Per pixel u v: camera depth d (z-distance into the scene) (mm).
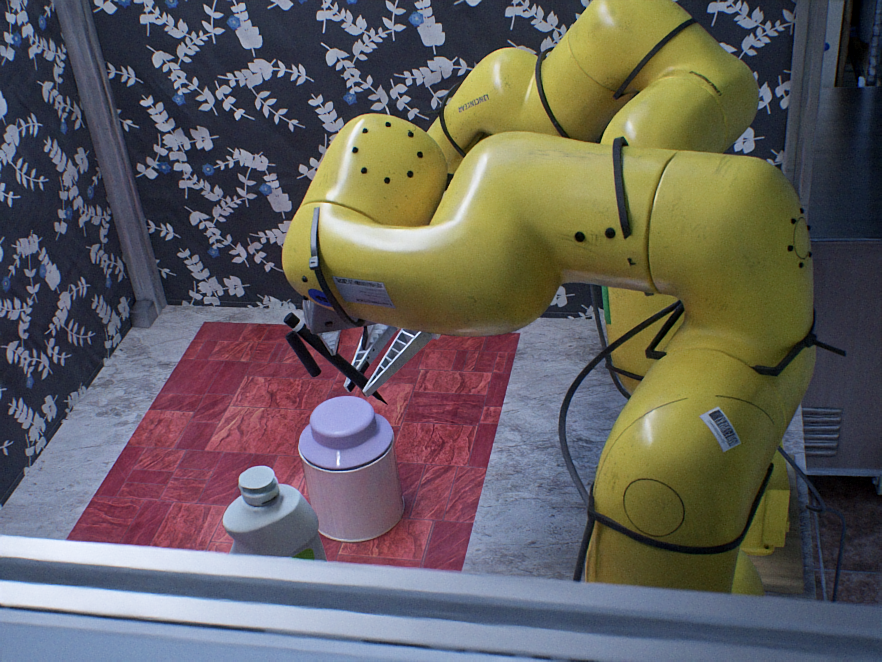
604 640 320
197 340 1593
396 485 1247
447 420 1402
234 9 1400
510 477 1310
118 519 1309
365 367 1060
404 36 1379
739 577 770
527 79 1039
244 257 1604
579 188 638
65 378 1470
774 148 1369
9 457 1355
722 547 592
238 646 330
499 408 1412
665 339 959
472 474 1319
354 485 1203
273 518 957
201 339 1595
